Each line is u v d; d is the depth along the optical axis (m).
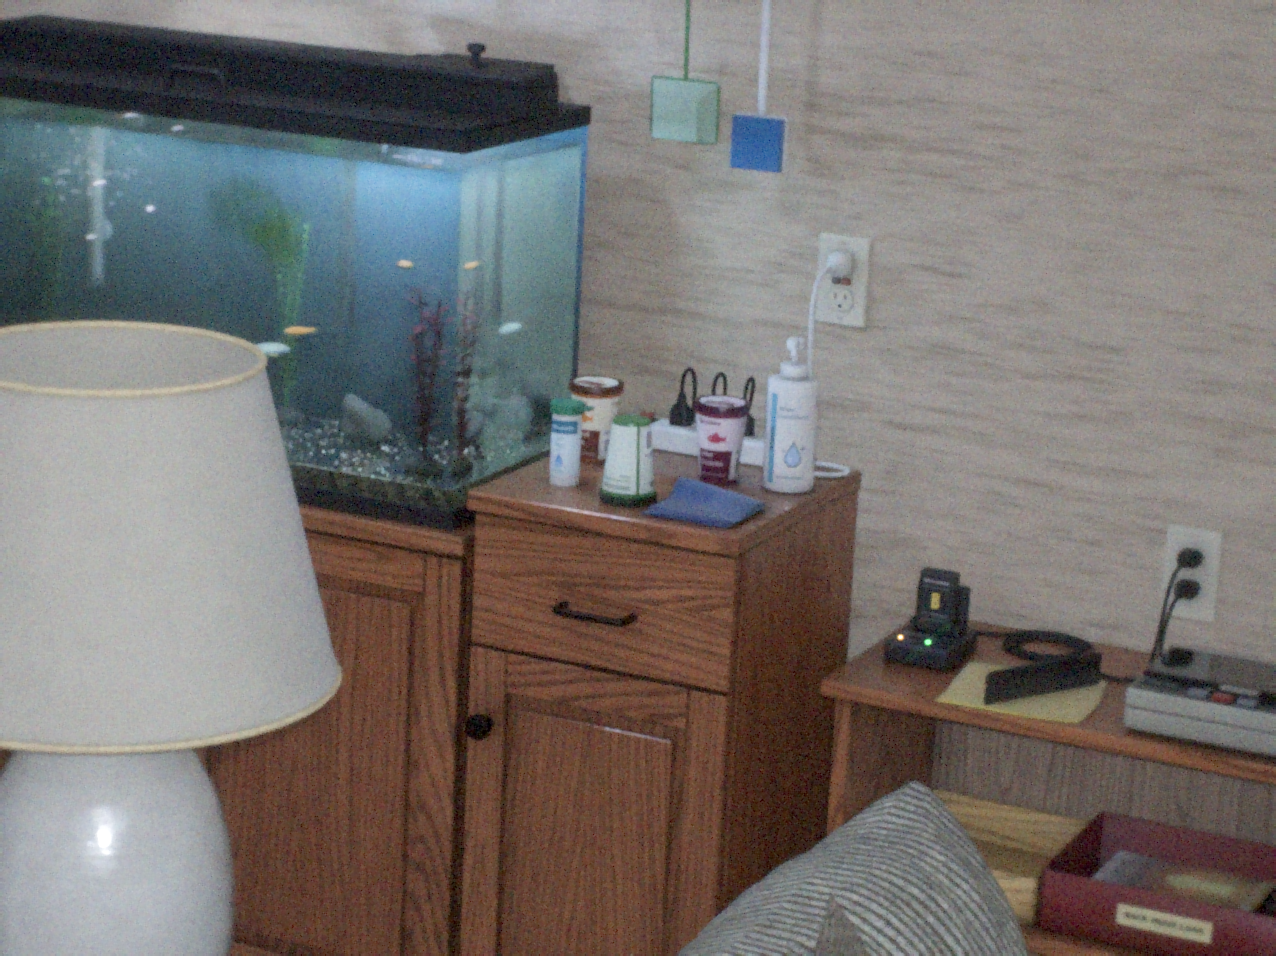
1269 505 3.709
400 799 3.829
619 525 3.599
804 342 3.711
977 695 3.594
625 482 3.638
